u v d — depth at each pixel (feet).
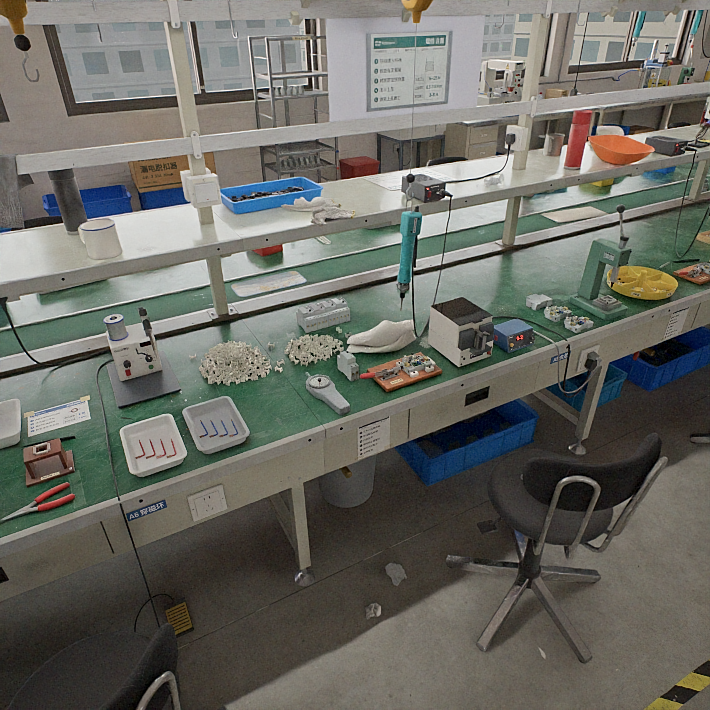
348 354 5.090
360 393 4.938
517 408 8.038
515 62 17.091
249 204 5.846
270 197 5.900
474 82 6.302
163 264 4.961
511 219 7.660
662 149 7.874
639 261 7.409
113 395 4.972
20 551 3.736
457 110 6.355
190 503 4.243
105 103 14.226
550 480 4.093
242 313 6.228
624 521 4.663
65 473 4.100
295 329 5.960
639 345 6.488
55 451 4.041
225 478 4.329
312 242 8.224
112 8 4.371
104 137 14.346
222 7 4.733
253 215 5.829
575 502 4.154
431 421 5.244
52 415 4.731
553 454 5.409
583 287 6.292
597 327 5.892
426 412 5.143
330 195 6.425
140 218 5.803
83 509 3.817
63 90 13.649
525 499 4.906
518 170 7.287
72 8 4.252
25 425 4.625
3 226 4.670
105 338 5.781
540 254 7.677
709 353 9.455
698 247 7.806
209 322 6.080
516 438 7.720
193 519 4.340
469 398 5.475
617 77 21.979
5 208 4.631
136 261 4.832
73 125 13.892
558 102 7.021
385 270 7.189
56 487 3.949
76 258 4.864
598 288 6.238
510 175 7.073
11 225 4.708
